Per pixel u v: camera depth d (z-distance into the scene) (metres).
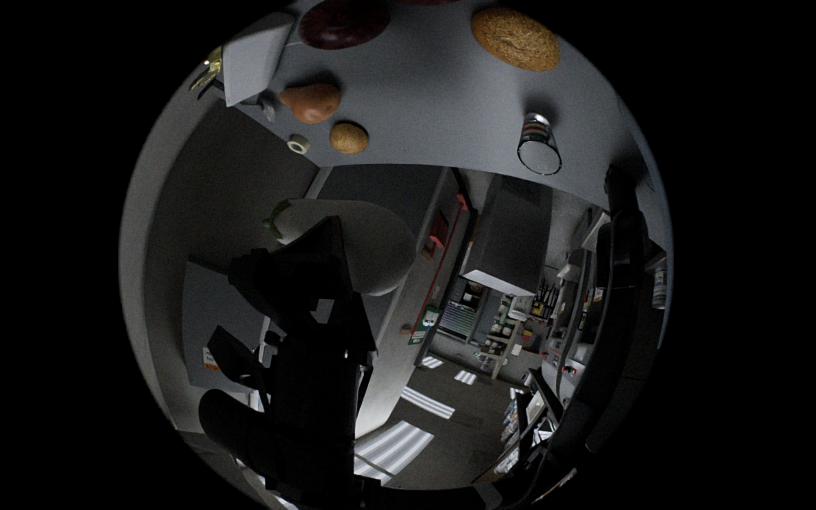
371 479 0.094
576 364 0.641
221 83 0.126
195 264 0.340
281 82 0.184
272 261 0.076
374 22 0.058
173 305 0.307
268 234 0.619
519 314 2.586
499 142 0.215
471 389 4.361
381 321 1.354
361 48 0.122
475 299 7.229
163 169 0.142
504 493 0.057
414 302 1.670
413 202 1.285
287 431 0.073
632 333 0.063
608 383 0.061
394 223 0.161
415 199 1.294
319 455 0.063
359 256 0.150
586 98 0.057
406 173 1.147
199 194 0.352
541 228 1.213
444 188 1.580
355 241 0.149
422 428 2.246
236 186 0.465
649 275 0.229
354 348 0.125
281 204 0.189
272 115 0.241
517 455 0.774
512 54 0.060
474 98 0.163
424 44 0.104
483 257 1.233
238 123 0.367
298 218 0.174
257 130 0.442
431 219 1.530
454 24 0.062
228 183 0.435
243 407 0.081
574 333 0.957
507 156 0.233
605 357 0.083
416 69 0.147
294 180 0.640
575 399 0.098
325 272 0.088
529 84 0.099
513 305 2.721
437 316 1.989
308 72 0.167
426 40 0.097
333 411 0.086
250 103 0.226
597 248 0.126
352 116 0.271
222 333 0.107
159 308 0.240
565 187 0.211
